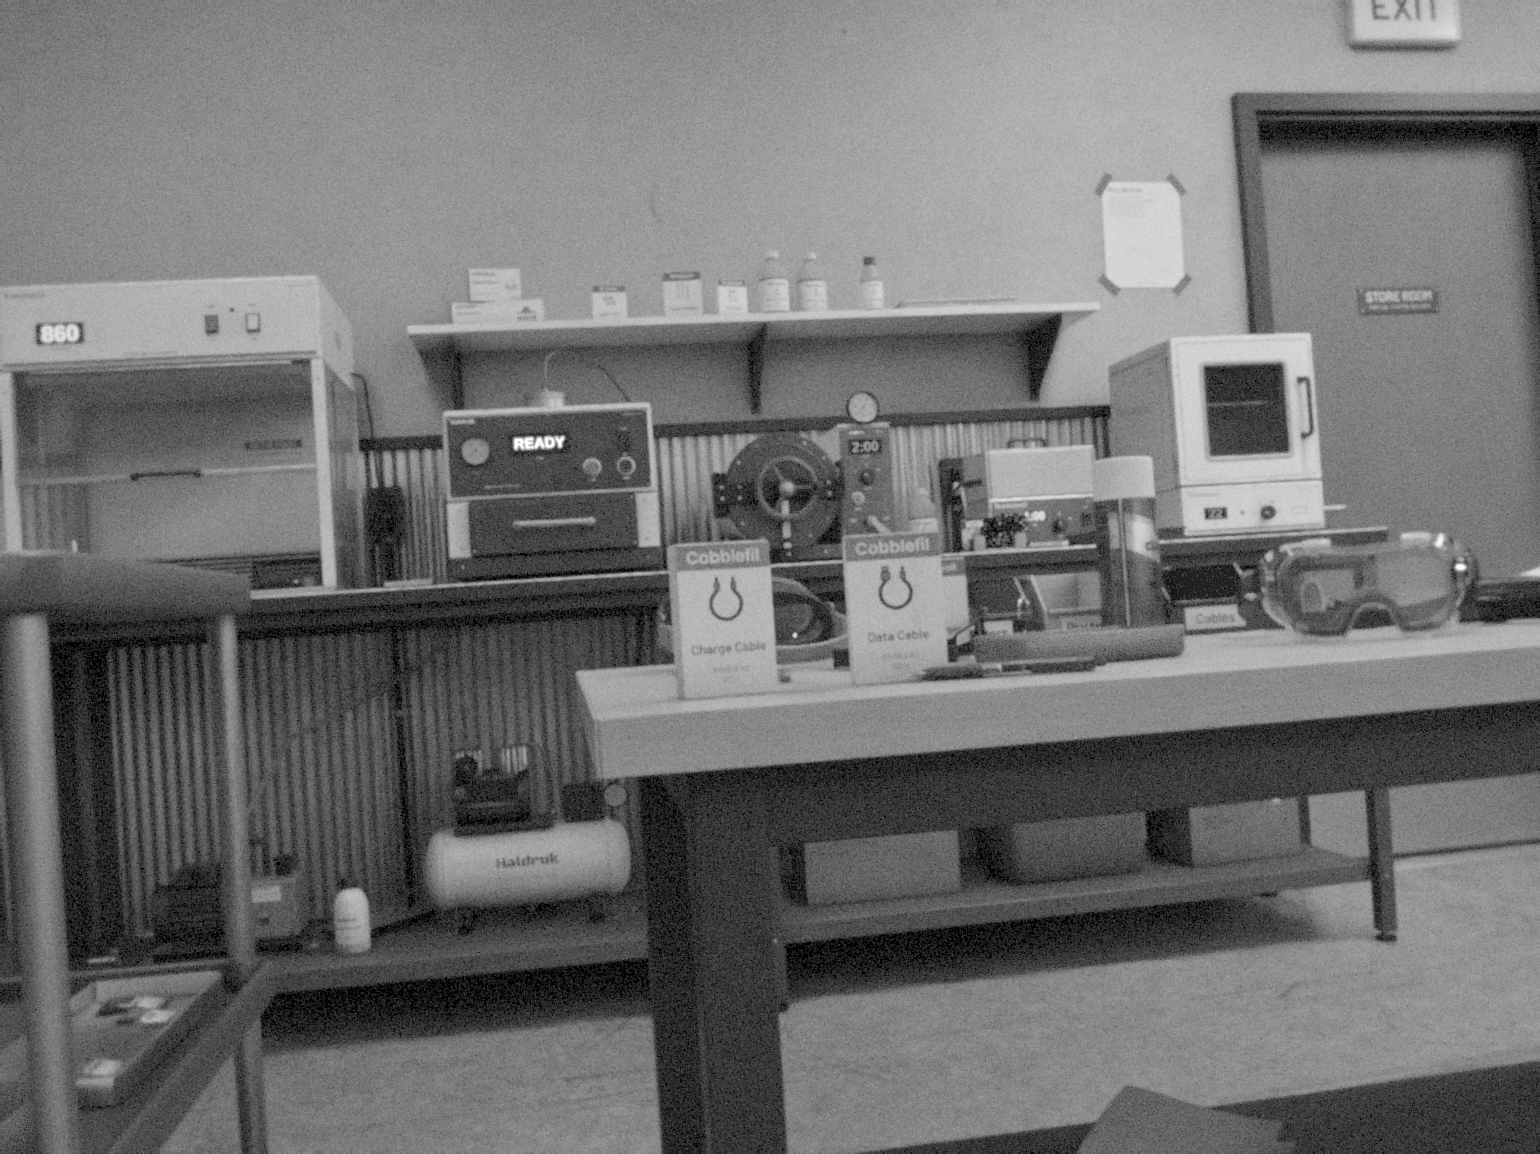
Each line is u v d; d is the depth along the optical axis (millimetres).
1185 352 3200
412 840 3356
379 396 3396
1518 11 3887
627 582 2777
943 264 3614
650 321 3244
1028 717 912
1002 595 1556
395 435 3399
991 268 3633
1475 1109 1519
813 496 3004
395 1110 2384
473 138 3449
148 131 3336
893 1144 2101
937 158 3621
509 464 2895
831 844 3023
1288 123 3787
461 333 3198
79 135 3312
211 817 3286
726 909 920
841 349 3567
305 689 3330
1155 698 926
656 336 3387
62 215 3301
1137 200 3696
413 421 3406
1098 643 1099
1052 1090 2281
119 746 3265
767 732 887
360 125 3410
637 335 3359
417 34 3437
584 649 3427
